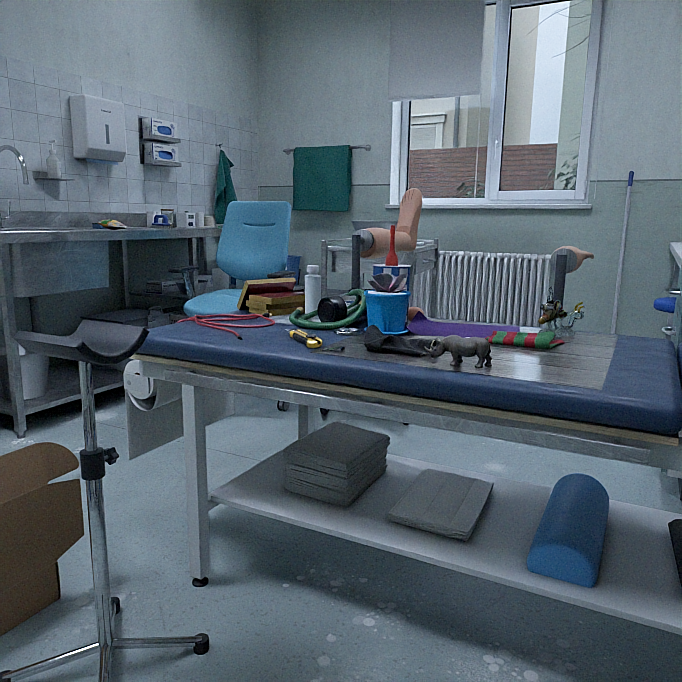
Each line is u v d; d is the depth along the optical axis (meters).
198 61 4.254
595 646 1.391
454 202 4.488
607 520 1.477
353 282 1.939
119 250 3.760
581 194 4.056
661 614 1.126
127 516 1.964
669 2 3.520
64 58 3.320
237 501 1.552
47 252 2.686
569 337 1.515
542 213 4.048
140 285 3.989
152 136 3.801
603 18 3.838
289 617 1.478
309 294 1.769
